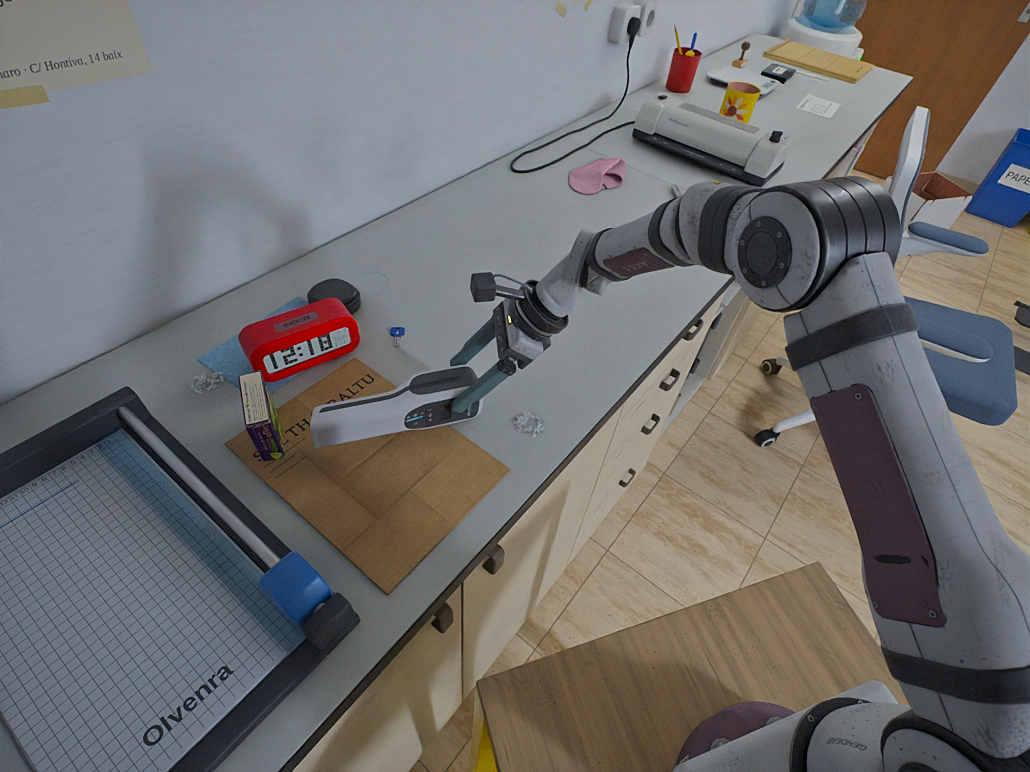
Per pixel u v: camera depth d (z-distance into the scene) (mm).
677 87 1606
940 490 261
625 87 1557
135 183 690
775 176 1306
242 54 711
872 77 1873
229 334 807
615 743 523
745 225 315
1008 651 242
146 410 675
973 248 1634
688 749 500
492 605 939
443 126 1066
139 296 768
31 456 592
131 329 784
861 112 1641
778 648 595
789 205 285
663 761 517
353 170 949
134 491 607
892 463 270
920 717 279
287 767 477
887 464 272
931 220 2667
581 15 1228
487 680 550
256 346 701
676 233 391
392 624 556
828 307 285
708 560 1606
